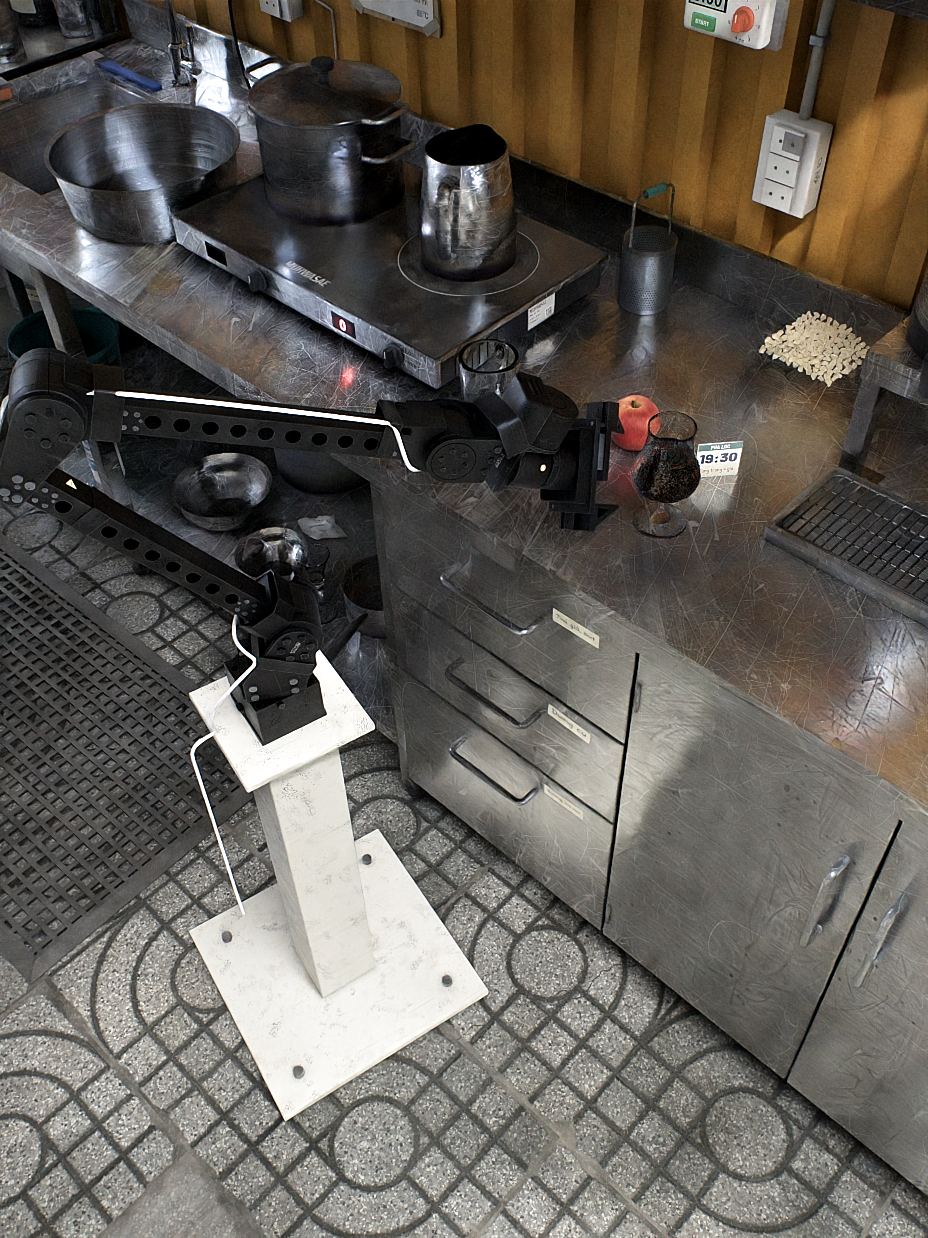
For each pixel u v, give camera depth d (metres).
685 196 1.794
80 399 1.065
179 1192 1.735
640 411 1.511
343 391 1.665
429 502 1.515
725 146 1.723
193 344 1.754
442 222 1.614
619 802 1.629
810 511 1.462
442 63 1.999
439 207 1.599
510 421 1.189
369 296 1.702
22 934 2.018
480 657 1.666
